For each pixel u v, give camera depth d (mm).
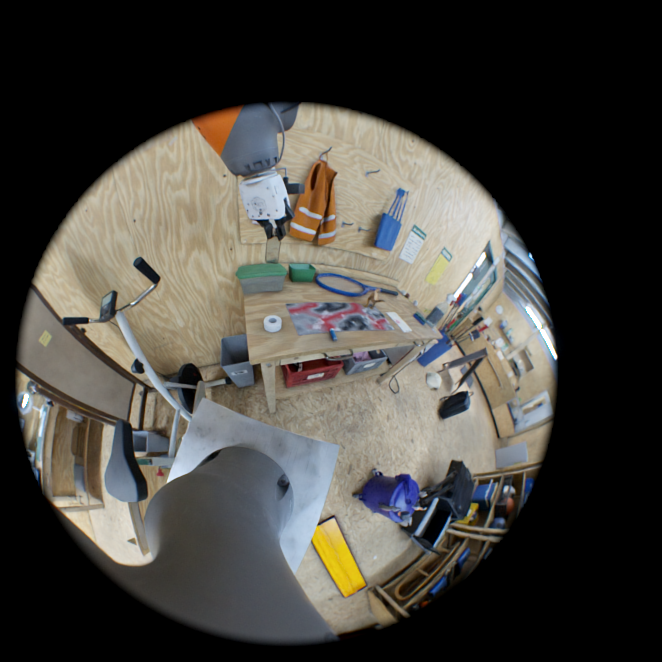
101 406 424
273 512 123
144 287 464
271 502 140
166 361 1029
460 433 1007
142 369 411
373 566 372
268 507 123
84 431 486
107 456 608
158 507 58
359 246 582
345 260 680
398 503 461
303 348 408
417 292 959
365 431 1071
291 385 991
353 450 988
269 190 125
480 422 1064
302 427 1071
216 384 1157
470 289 869
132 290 431
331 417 1125
